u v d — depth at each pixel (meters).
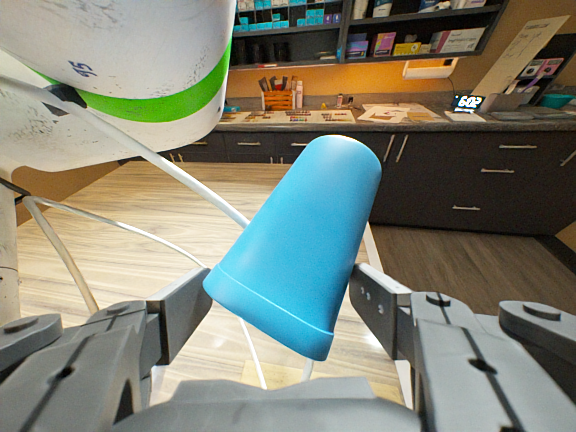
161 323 0.058
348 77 1.448
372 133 1.161
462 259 1.427
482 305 1.174
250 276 0.071
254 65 1.305
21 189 0.153
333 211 0.080
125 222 0.695
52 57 0.066
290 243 0.075
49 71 0.076
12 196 0.150
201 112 0.140
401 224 1.697
